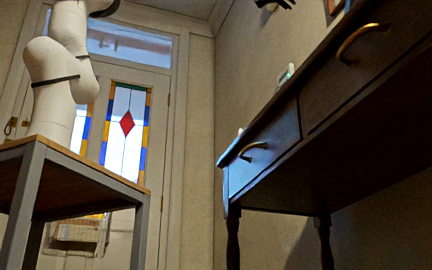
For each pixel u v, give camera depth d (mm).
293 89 923
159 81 2943
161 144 2726
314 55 821
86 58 1206
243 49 2576
